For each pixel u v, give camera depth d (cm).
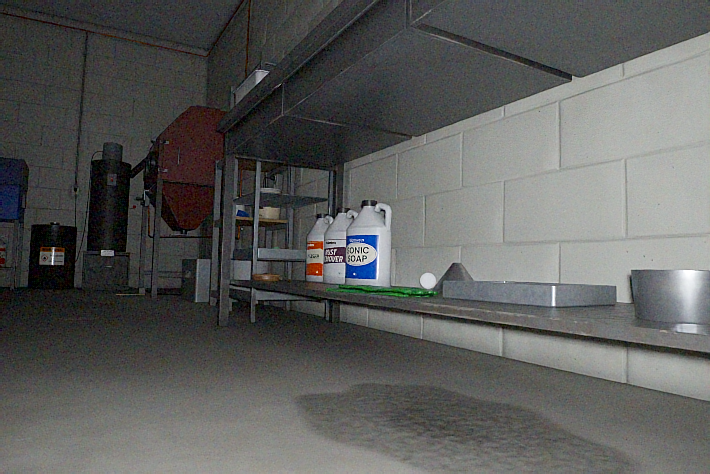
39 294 367.5
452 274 139.6
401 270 203.0
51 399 90.9
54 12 475.0
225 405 91.6
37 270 434.9
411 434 78.1
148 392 98.9
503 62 114.2
